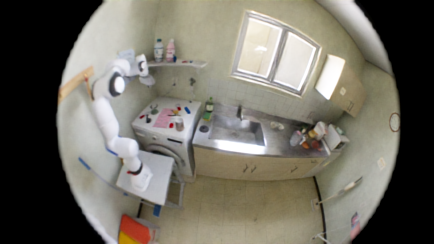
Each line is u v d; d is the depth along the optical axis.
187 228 0.756
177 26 0.672
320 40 0.615
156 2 0.391
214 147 0.860
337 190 0.843
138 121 0.755
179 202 0.914
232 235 0.781
